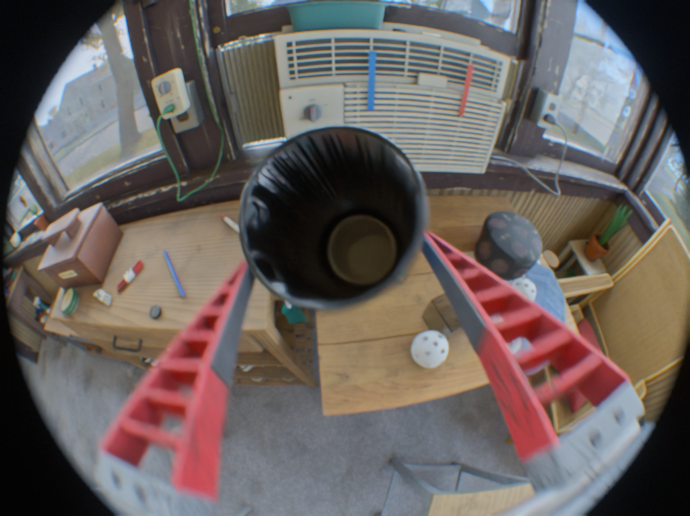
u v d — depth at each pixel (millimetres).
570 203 840
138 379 985
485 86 373
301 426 956
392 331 501
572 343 53
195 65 353
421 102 398
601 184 659
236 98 487
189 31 279
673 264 325
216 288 446
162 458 726
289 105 382
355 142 123
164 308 412
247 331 404
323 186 182
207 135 509
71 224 334
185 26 265
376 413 1000
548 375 670
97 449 587
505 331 68
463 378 431
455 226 685
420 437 915
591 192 755
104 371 954
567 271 1174
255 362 678
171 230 548
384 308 534
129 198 532
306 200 183
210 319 89
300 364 742
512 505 274
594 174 673
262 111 537
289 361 631
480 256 588
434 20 359
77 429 601
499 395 58
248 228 120
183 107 368
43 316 852
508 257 511
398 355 469
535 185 728
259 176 119
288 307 545
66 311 347
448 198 761
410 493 736
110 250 482
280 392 1055
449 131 455
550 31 281
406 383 434
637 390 359
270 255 138
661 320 360
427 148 500
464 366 447
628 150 579
